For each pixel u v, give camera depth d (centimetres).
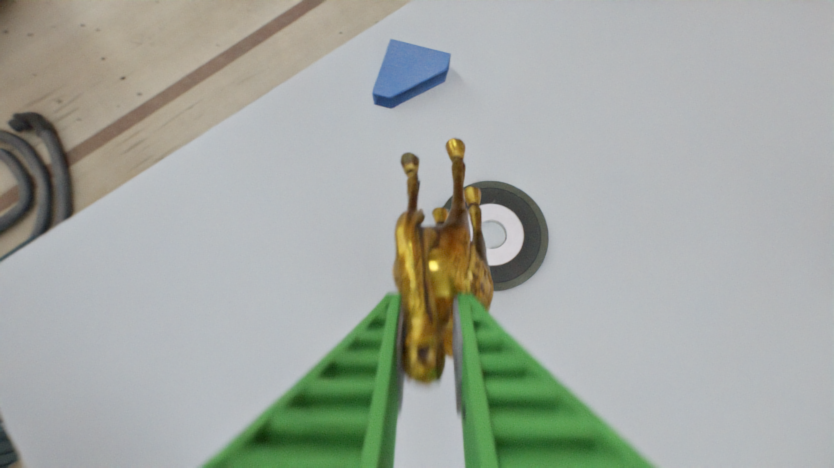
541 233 50.3
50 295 50.5
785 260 50.1
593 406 46.8
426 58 53.7
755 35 56.9
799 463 45.2
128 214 52.6
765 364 47.5
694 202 51.8
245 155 54.1
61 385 48.2
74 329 49.6
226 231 51.9
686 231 51.1
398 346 10.1
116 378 48.3
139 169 130.1
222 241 51.7
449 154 16.2
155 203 52.9
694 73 55.8
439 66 53.4
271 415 7.8
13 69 138.7
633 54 56.5
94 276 50.9
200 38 140.2
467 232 13.4
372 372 9.4
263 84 136.1
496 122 54.6
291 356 48.5
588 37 57.2
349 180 53.2
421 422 46.7
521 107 55.1
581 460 6.8
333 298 49.9
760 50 56.4
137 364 48.6
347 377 9.5
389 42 54.3
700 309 49.0
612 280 49.9
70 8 143.7
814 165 52.7
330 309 49.6
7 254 100.1
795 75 55.5
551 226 51.4
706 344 48.1
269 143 54.5
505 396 8.4
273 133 54.8
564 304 49.3
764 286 49.4
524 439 7.6
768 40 56.7
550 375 8.8
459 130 54.5
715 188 52.2
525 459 6.9
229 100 135.0
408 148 54.0
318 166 53.7
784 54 56.2
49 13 143.3
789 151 53.1
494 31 57.7
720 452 45.6
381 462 7.0
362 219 52.0
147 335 49.3
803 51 56.3
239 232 51.9
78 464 46.3
